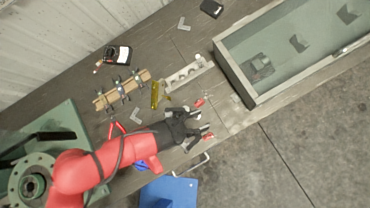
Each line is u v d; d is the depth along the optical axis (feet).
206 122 2.754
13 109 3.386
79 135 2.982
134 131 1.472
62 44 2.995
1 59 2.699
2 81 3.038
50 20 2.562
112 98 3.053
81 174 1.207
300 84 2.612
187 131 1.688
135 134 1.467
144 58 3.091
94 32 3.102
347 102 5.006
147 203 5.453
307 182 4.876
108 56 3.102
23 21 2.399
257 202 5.002
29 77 3.227
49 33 2.720
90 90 3.173
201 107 2.801
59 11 2.504
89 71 3.234
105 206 2.818
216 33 2.943
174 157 2.755
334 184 4.766
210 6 2.952
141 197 5.510
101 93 3.015
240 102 2.715
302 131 5.083
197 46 2.964
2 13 2.205
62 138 2.704
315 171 4.883
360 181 4.681
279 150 5.108
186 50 2.985
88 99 3.153
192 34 3.010
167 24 3.116
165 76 2.978
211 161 5.368
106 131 3.005
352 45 1.864
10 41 2.524
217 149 5.391
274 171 5.048
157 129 1.545
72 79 3.269
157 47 3.082
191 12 3.074
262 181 5.061
